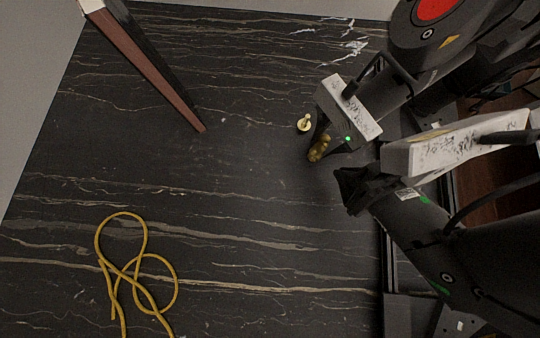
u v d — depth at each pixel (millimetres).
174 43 377
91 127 335
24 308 269
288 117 339
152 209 301
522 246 67
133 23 195
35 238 291
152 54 205
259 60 368
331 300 271
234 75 360
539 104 874
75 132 332
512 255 70
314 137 293
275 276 279
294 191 308
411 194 139
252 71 362
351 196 194
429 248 118
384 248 274
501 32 107
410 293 274
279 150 324
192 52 372
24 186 310
